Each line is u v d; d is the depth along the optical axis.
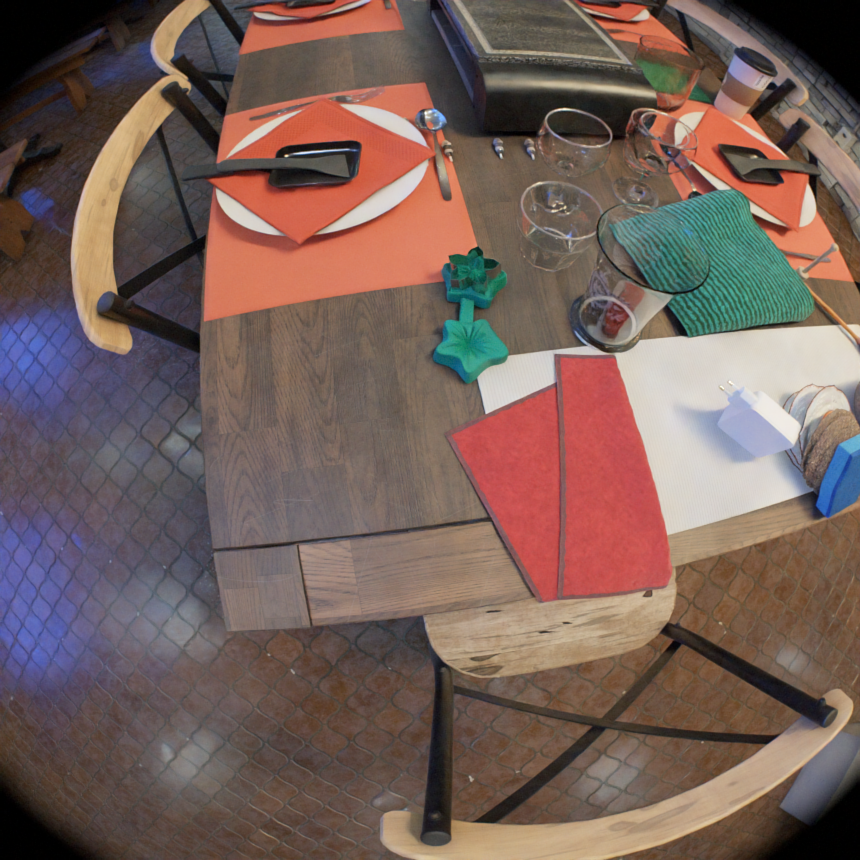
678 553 0.467
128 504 1.239
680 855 0.983
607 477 0.475
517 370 0.501
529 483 0.476
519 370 0.501
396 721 1.127
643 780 1.070
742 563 1.205
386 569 0.466
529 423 0.488
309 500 0.478
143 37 1.818
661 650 1.159
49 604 1.172
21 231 1.414
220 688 1.138
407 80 0.607
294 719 1.125
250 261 0.533
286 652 1.165
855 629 1.140
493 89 0.489
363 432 0.492
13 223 1.333
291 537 0.471
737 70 0.498
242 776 1.080
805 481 0.477
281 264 0.532
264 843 1.022
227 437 0.491
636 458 0.470
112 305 0.432
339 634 1.178
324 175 0.546
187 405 1.297
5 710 1.072
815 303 0.531
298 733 1.116
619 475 0.474
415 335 0.513
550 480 0.476
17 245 1.389
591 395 0.492
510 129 0.557
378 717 1.129
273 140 0.554
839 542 1.207
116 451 1.270
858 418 0.466
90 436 1.279
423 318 0.517
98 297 0.453
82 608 1.173
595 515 0.467
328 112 0.559
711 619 1.173
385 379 0.503
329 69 0.618
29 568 1.192
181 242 1.411
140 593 1.189
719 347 0.509
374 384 0.502
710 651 0.599
